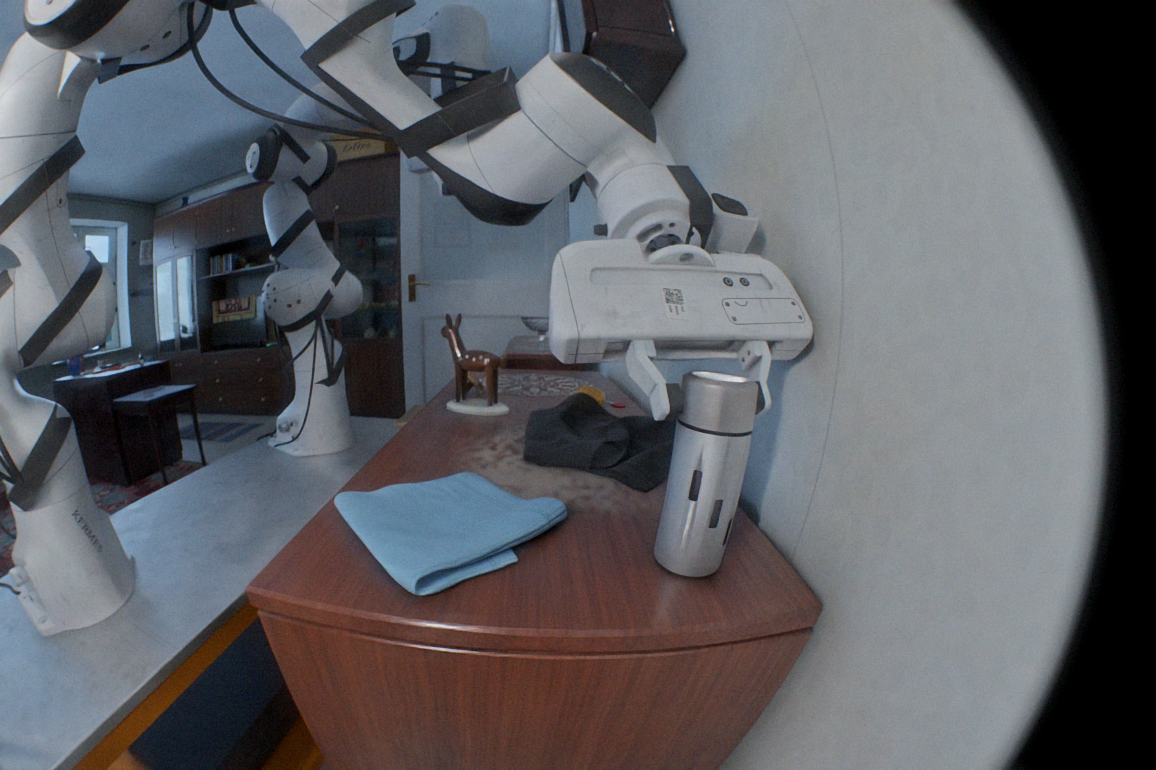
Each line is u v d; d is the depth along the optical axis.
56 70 0.106
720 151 0.313
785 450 0.260
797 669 0.188
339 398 0.836
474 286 2.048
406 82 0.254
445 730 0.229
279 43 1.416
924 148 0.069
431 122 0.258
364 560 0.257
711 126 0.316
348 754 0.265
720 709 0.193
